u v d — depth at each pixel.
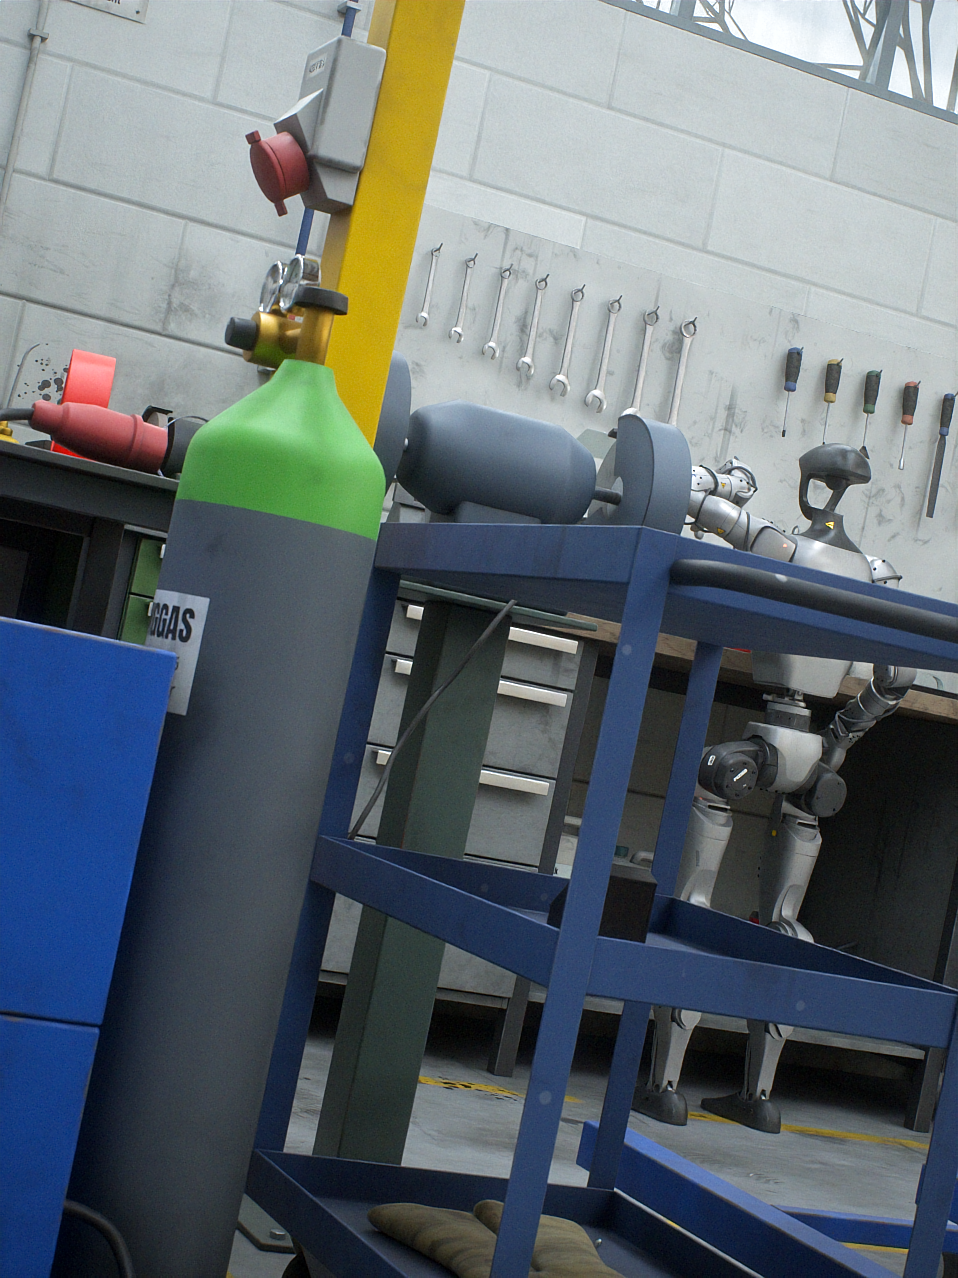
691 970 1.958
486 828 4.387
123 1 4.763
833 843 5.390
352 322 2.528
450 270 5.059
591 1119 4.162
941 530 5.589
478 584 2.382
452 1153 3.584
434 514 2.999
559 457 2.957
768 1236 2.579
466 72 5.071
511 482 2.931
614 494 3.060
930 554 5.580
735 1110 4.476
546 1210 2.594
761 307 5.364
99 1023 1.812
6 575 4.737
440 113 2.555
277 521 1.935
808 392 5.425
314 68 2.546
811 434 5.434
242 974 1.943
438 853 2.943
